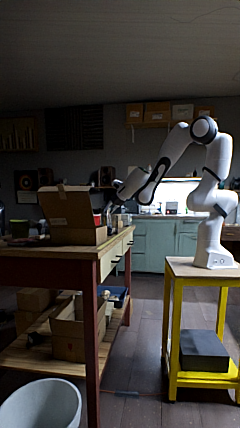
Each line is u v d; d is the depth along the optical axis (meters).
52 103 3.323
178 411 1.161
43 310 1.748
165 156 1.108
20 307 1.747
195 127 0.984
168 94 3.047
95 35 1.985
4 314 2.036
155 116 3.076
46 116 3.485
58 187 0.801
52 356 1.127
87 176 3.618
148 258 3.172
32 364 1.070
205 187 1.087
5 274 0.908
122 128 3.385
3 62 2.363
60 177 3.690
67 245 0.916
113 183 1.256
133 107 3.096
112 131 3.416
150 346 1.692
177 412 1.155
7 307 2.319
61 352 1.086
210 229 1.135
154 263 3.179
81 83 2.773
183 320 2.075
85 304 0.868
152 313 2.204
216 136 1.013
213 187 1.079
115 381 1.356
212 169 1.059
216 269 1.141
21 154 3.711
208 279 1.051
